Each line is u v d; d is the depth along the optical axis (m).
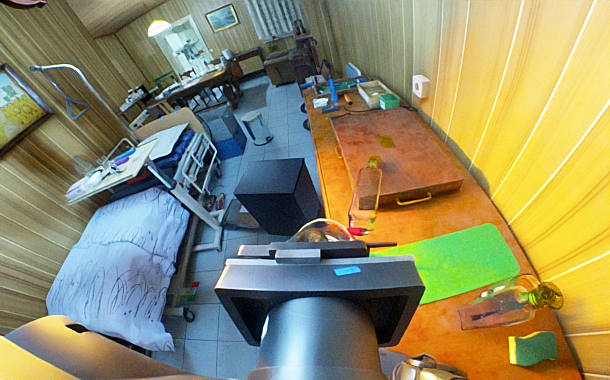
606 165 0.202
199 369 1.186
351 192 0.706
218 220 1.890
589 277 0.250
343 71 2.396
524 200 0.423
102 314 0.799
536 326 0.325
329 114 1.056
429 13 0.512
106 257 1.007
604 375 0.184
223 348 1.261
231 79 3.829
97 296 0.859
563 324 0.303
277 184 1.253
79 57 1.337
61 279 0.962
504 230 0.487
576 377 0.227
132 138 2.020
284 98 3.479
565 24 0.180
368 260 0.107
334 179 0.760
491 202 0.566
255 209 1.421
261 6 3.490
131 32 3.499
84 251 1.120
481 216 0.533
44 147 1.102
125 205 1.347
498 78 0.386
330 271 0.102
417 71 0.772
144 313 0.985
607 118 0.180
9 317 0.686
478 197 0.571
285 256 0.108
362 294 0.091
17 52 0.800
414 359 0.302
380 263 0.103
